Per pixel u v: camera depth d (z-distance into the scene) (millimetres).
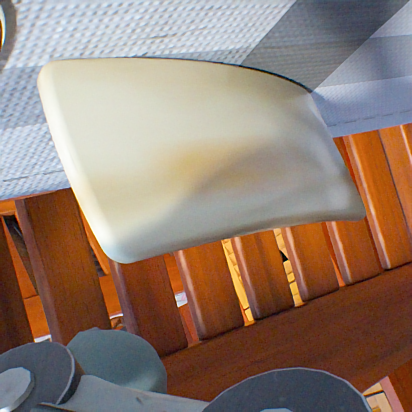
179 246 131
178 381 519
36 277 487
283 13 155
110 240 123
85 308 496
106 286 1713
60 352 69
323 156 183
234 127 154
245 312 1730
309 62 187
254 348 565
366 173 698
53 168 183
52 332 483
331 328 618
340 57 193
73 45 132
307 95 199
